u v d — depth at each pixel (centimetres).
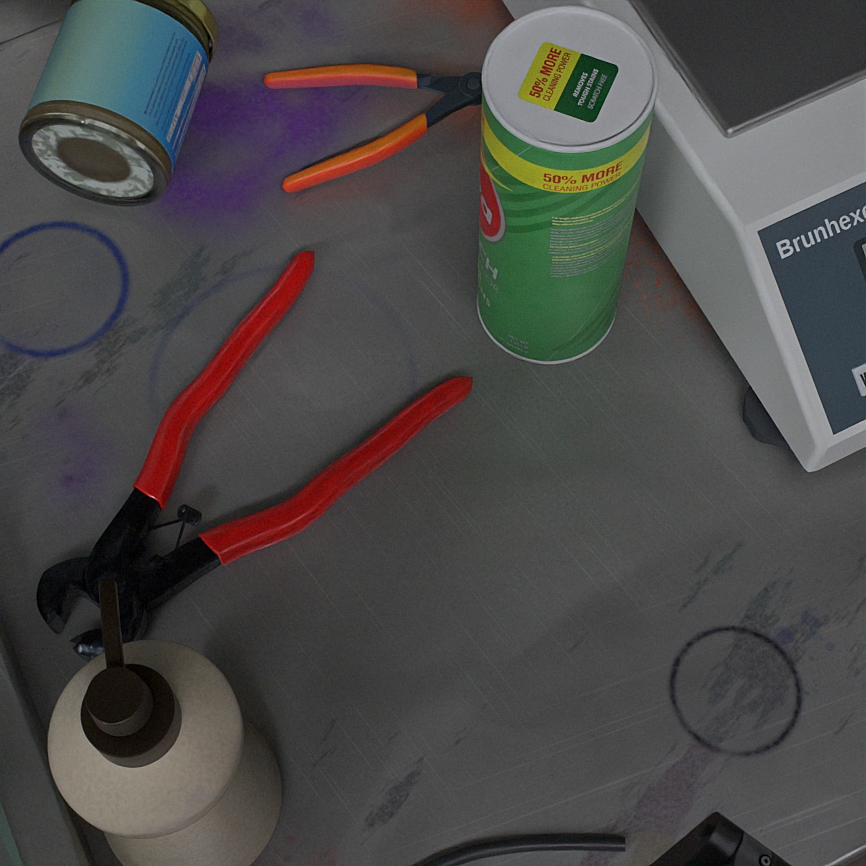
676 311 75.6
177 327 75.9
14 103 81.7
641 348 74.8
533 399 73.8
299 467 72.6
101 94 72.8
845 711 67.2
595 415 73.4
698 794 65.9
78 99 72.7
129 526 70.0
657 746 66.8
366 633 69.2
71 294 76.8
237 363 73.6
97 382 74.7
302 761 66.8
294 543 71.0
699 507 71.3
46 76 74.5
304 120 80.8
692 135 68.3
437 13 83.5
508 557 70.5
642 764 66.4
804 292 67.1
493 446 72.8
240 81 81.9
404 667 68.5
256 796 61.6
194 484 72.4
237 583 70.3
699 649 68.5
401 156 79.7
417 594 69.9
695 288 73.4
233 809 59.8
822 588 69.5
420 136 79.0
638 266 76.6
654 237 77.3
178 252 77.6
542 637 68.9
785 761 66.4
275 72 80.9
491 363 74.6
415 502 71.7
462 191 78.8
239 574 70.5
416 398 74.0
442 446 72.9
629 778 66.2
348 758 66.9
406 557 70.6
